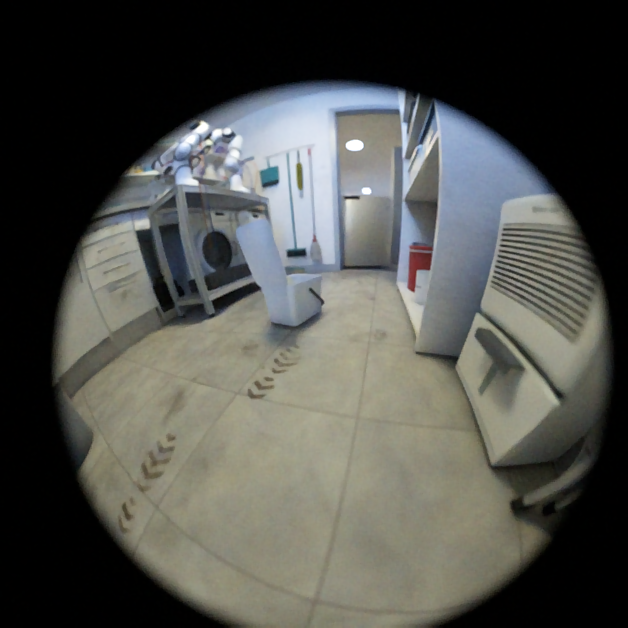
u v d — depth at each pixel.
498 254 0.247
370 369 0.506
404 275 1.156
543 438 0.164
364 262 2.166
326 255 1.990
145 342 0.798
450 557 0.147
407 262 1.095
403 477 0.264
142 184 0.626
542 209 0.105
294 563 0.165
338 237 1.814
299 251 1.949
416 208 0.860
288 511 0.228
